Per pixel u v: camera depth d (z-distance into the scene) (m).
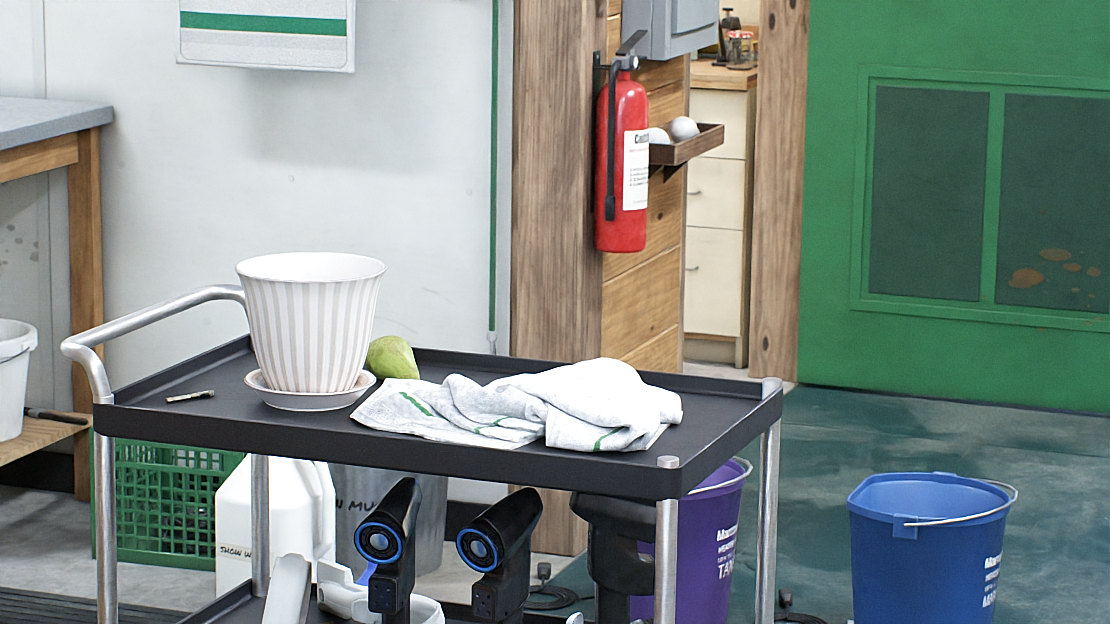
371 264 3.458
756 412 3.351
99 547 3.361
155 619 5.210
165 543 5.639
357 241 5.711
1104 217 6.791
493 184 5.551
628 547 3.365
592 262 5.591
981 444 6.621
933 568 4.913
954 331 6.986
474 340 5.659
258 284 3.342
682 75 6.048
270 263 3.473
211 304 5.864
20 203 5.985
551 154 5.501
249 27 5.569
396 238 5.677
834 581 5.532
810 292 7.103
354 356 3.389
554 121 5.485
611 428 3.249
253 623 3.668
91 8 5.829
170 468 5.508
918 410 6.939
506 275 5.605
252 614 3.705
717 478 5.277
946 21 6.839
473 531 3.235
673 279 6.116
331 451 3.218
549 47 5.458
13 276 6.028
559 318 5.564
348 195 5.698
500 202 5.578
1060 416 6.901
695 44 5.790
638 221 5.510
